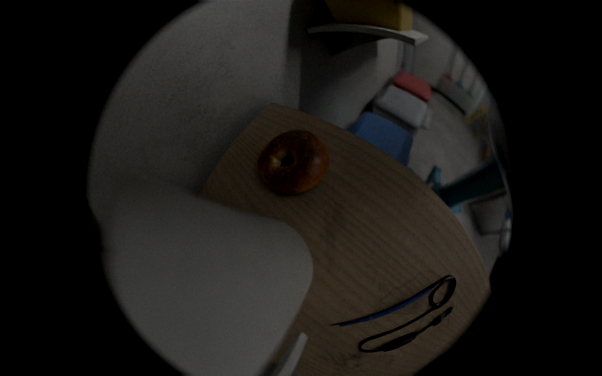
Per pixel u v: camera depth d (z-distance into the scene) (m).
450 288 0.057
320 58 0.249
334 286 0.123
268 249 0.068
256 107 0.258
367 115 0.524
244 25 0.081
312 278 0.134
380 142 0.473
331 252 0.136
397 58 0.483
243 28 0.087
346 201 0.145
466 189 0.288
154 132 0.114
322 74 0.303
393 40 0.285
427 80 0.766
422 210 0.109
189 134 0.180
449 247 0.080
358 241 0.129
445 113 0.745
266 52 0.163
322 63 0.268
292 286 0.068
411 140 0.428
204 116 0.183
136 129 0.074
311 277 0.123
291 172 0.144
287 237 0.109
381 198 0.132
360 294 0.110
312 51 0.217
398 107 0.474
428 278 0.082
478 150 0.454
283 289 0.057
